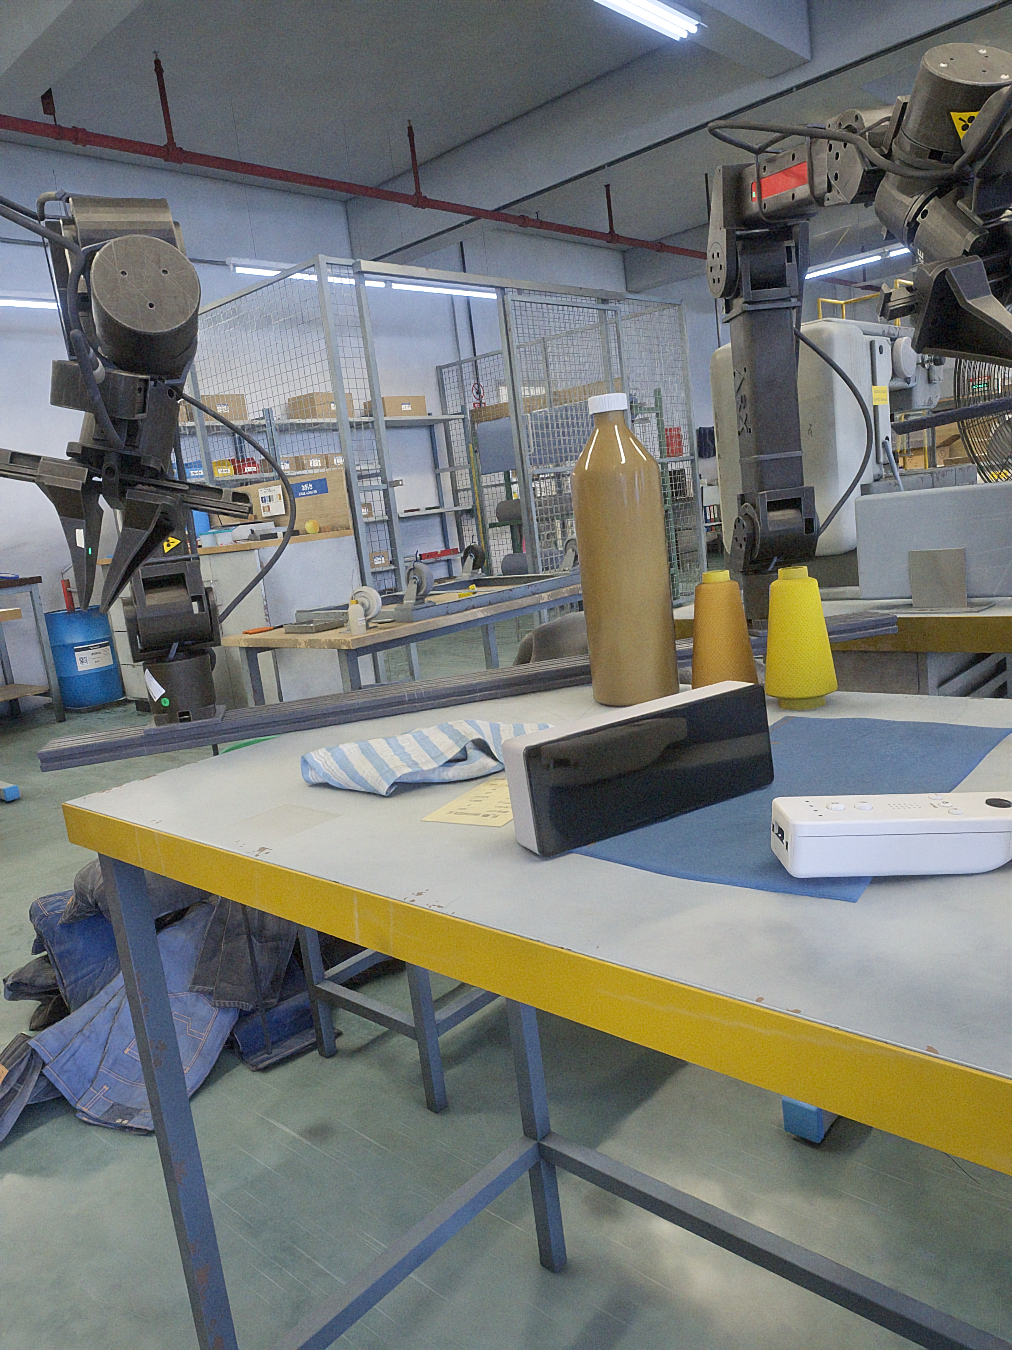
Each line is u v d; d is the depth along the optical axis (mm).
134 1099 1647
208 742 907
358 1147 1475
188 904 1845
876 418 1285
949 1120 311
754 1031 355
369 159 7003
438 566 8757
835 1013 341
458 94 6087
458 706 947
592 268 10270
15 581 5356
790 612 756
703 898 447
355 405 8010
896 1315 866
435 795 661
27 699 6160
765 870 464
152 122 5946
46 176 6149
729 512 1328
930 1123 315
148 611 857
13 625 6084
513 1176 1125
